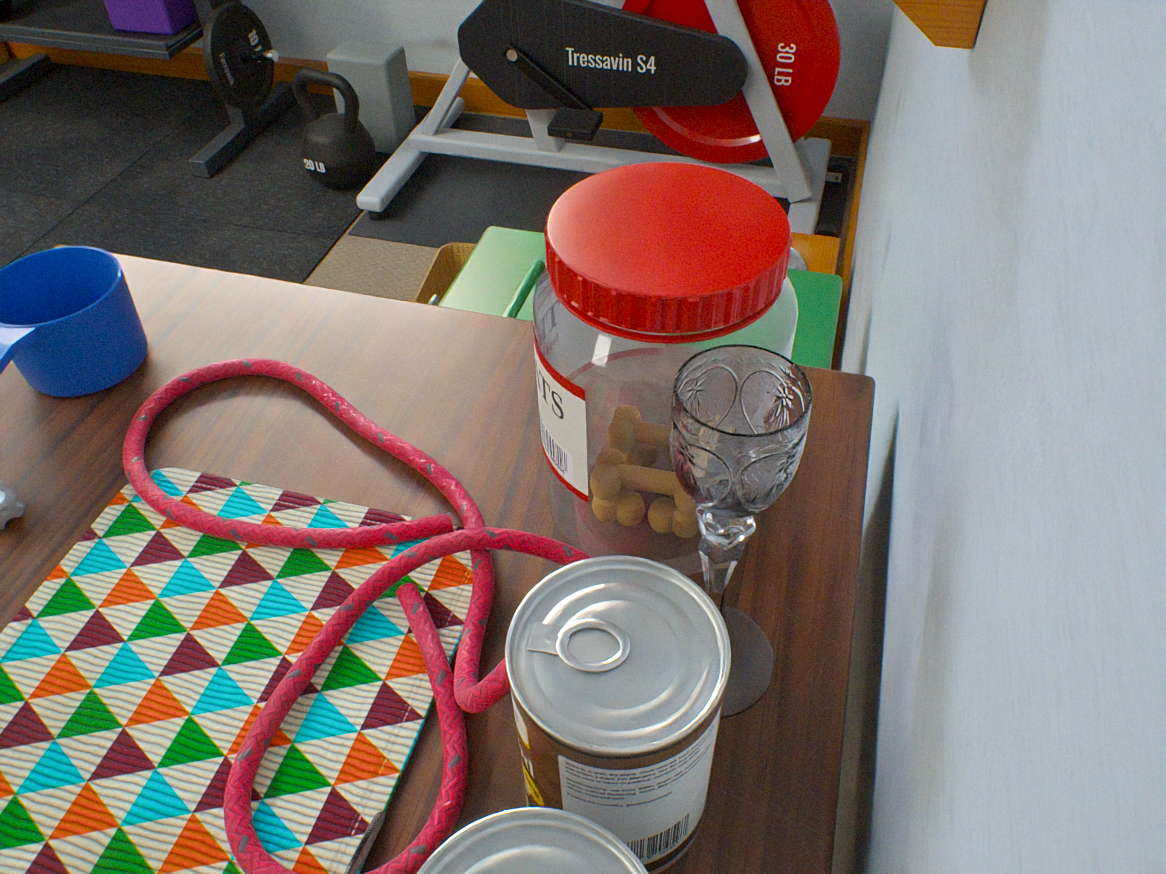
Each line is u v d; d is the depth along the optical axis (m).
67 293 0.589
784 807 0.381
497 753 0.399
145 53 1.979
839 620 0.444
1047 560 0.218
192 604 0.451
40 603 0.453
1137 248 0.196
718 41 1.676
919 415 0.473
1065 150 0.272
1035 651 0.214
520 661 0.310
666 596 0.328
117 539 0.480
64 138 2.255
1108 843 0.156
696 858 0.367
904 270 0.689
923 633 0.355
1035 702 0.208
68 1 2.165
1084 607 0.188
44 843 0.371
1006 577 0.251
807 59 1.725
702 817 0.371
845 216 1.971
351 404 0.556
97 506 0.501
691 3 1.712
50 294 0.584
